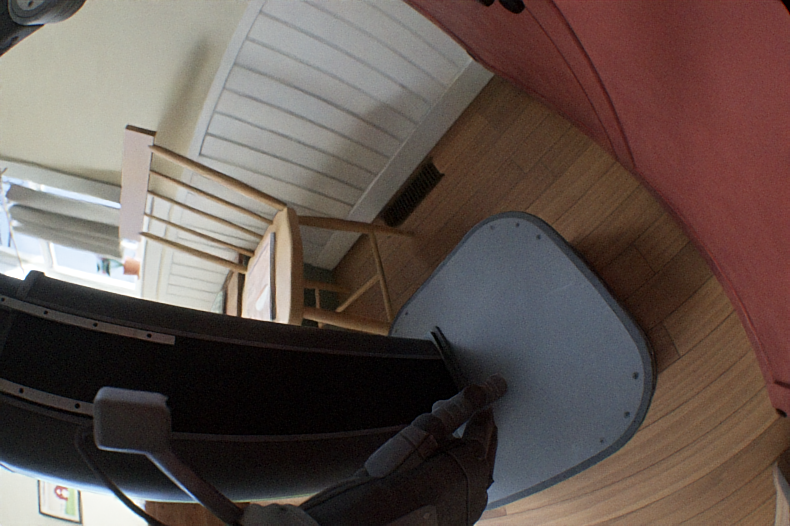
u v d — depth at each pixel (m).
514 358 0.415
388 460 0.114
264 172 1.007
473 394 0.140
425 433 0.124
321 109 0.872
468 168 0.887
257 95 0.790
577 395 0.317
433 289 0.590
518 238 0.452
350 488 0.103
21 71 0.411
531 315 0.408
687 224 0.282
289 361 0.348
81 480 0.144
